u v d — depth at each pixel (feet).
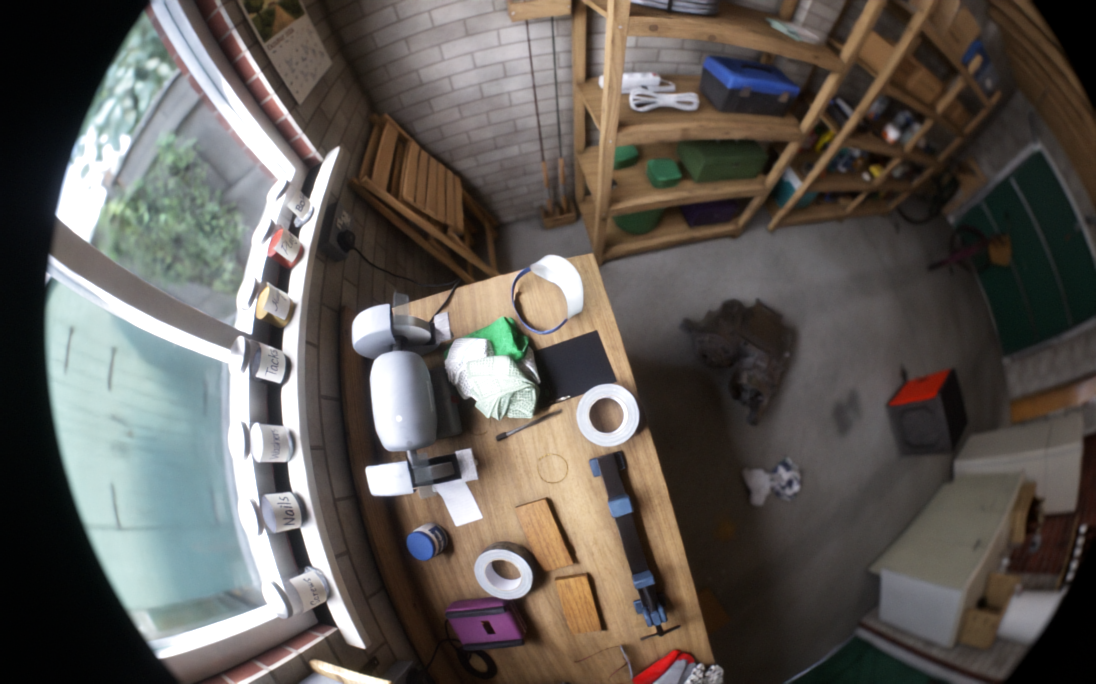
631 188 4.348
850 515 4.142
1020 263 3.820
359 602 1.044
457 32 2.277
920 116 3.912
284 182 1.281
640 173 4.465
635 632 1.517
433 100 3.043
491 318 2.288
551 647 1.454
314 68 1.382
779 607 3.578
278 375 1.145
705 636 1.475
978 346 5.444
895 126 3.381
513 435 2.016
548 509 1.804
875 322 5.572
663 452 4.709
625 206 4.232
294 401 1.199
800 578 3.773
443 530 1.741
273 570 0.699
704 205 5.235
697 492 4.481
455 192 3.908
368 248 2.638
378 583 1.313
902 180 5.300
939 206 5.653
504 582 1.605
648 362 5.196
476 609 1.392
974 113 3.051
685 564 1.717
